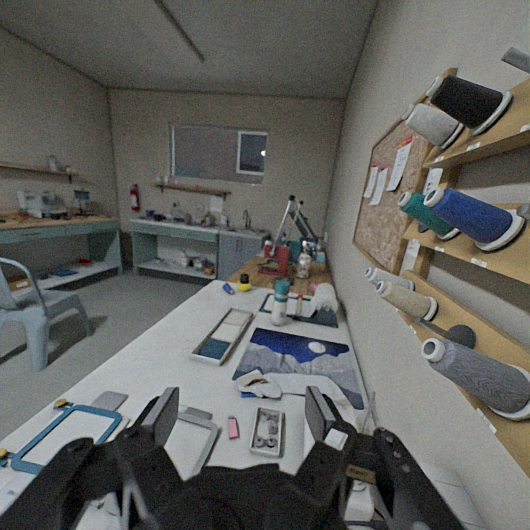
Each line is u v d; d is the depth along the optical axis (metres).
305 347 0.794
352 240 1.165
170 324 0.840
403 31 0.822
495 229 0.209
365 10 1.617
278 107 3.111
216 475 0.083
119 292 2.992
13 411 1.361
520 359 0.196
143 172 3.701
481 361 0.176
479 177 0.323
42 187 2.814
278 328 0.895
